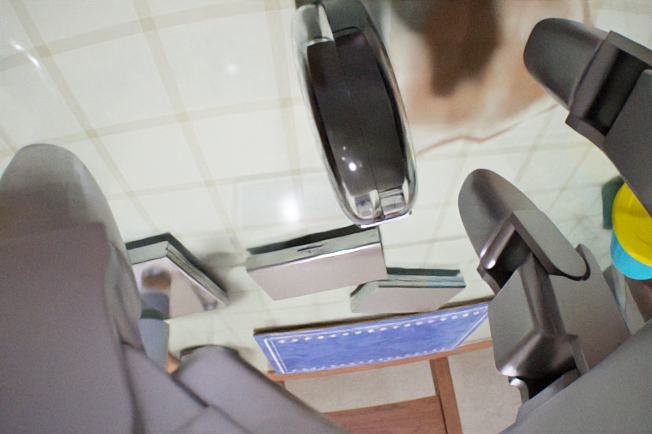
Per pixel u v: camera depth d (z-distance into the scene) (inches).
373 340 18.55
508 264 4.55
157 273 9.94
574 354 2.81
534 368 3.30
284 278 10.92
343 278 11.37
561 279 3.36
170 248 9.60
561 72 3.25
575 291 3.26
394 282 12.53
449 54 5.99
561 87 3.28
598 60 2.86
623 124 2.40
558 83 3.32
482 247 4.56
